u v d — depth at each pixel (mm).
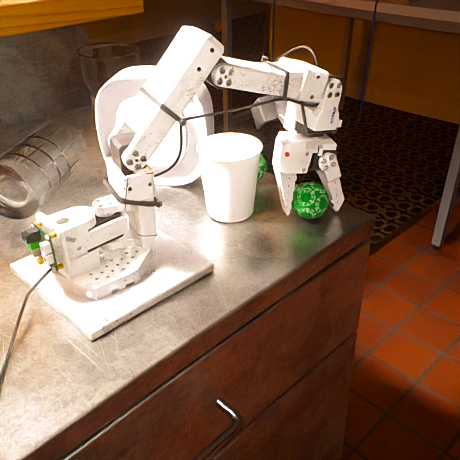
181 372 531
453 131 3094
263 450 722
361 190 2551
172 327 534
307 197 669
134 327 535
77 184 785
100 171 819
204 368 553
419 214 2363
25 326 540
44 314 553
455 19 1769
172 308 557
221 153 709
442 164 2758
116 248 584
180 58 523
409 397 1552
